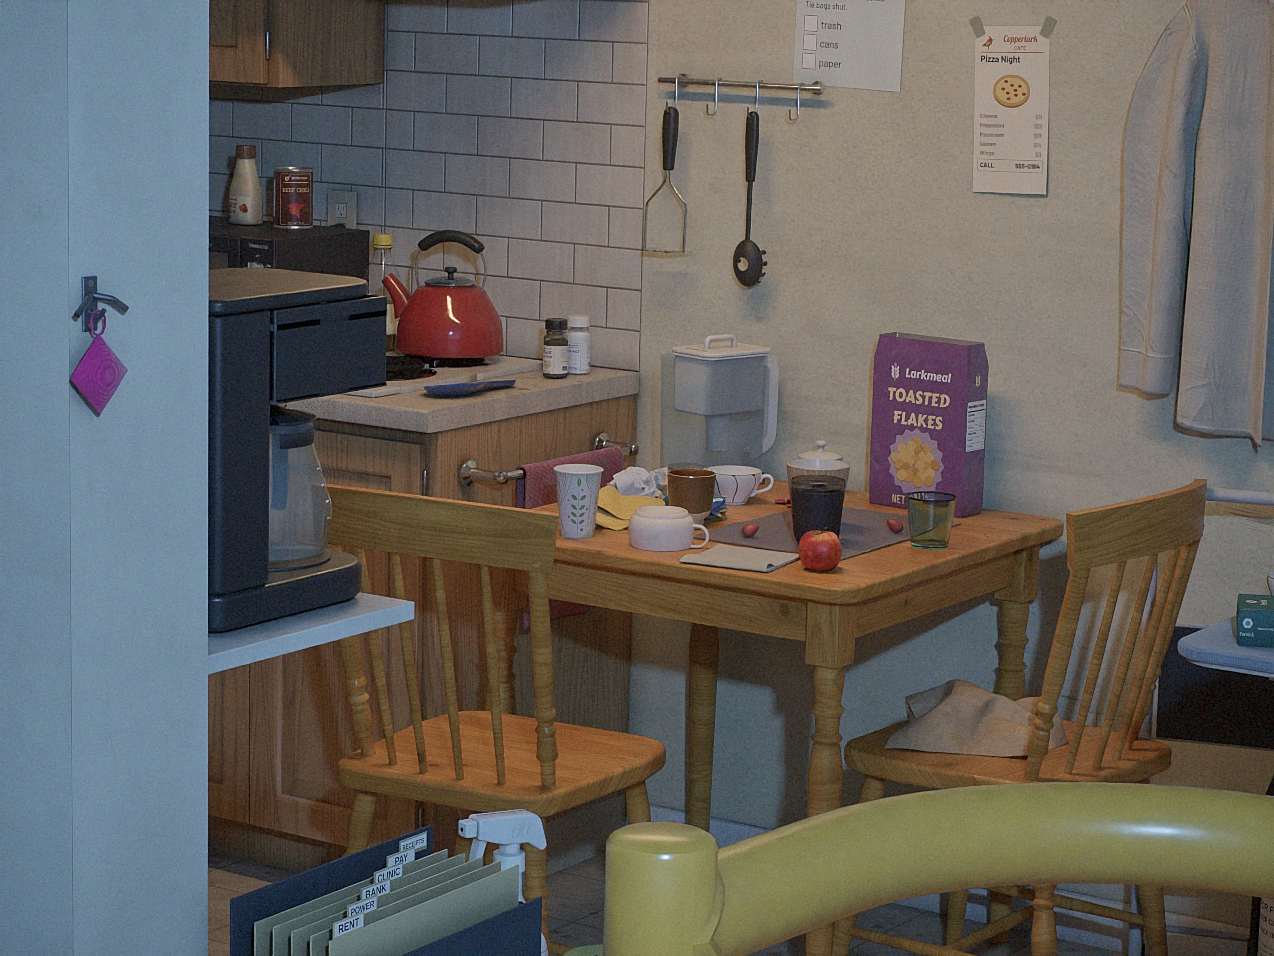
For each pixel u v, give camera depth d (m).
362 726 4.773
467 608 5.424
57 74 2.686
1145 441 5.237
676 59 5.654
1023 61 5.270
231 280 3.132
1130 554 4.666
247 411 3.013
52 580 2.767
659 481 5.379
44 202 2.713
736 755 5.777
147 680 2.856
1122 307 5.147
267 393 3.035
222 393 2.982
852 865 2.338
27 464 2.763
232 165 6.267
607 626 5.797
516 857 3.195
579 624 5.719
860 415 5.537
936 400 5.292
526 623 5.427
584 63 5.764
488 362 5.760
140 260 2.783
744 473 5.414
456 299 5.684
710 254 5.668
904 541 5.075
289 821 5.572
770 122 5.562
